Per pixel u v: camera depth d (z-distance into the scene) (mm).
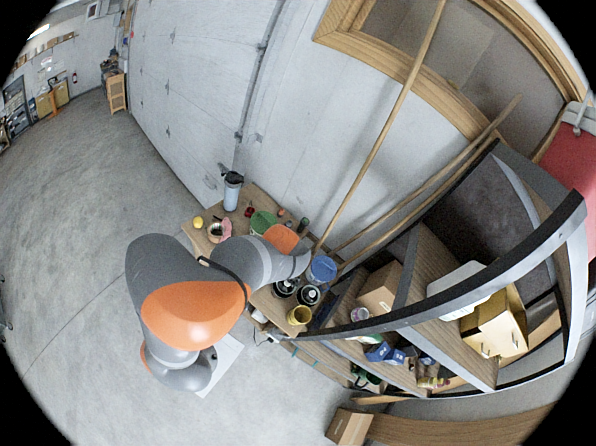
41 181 857
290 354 1346
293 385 1162
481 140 378
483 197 446
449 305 251
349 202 902
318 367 1252
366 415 893
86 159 1514
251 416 870
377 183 764
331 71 604
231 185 852
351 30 487
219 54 758
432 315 287
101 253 1132
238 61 733
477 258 543
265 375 1160
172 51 931
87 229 1146
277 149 988
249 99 838
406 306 366
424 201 623
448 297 258
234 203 970
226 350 719
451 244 609
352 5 371
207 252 835
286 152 965
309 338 766
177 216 1746
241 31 612
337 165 836
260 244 409
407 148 609
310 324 1098
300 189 1045
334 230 1054
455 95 419
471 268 310
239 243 370
